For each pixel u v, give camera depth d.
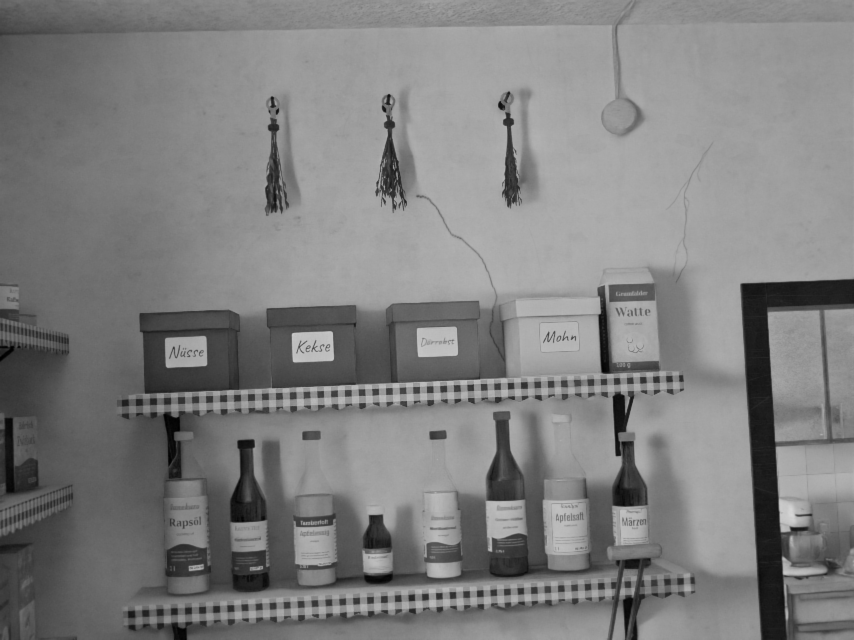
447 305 2.105
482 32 2.316
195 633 2.191
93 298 2.215
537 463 2.270
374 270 2.266
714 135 2.345
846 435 5.651
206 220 2.244
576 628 2.255
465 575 2.162
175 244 2.235
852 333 5.688
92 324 2.212
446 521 2.115
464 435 2.261
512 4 2.190
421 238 2.278
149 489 2.201
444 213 2.286
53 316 2.206
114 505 2.193
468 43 2.312
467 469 2.257
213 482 2.212
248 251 2.247
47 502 1.970
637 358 2.180
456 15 2.241
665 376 2.097
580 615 2.258
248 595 2.045
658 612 2.272
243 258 2.245
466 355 2.108
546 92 2.320
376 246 2.269
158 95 2.251
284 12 2.178
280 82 2.274
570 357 2.124
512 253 2.292
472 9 2.209
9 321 1.773
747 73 2.360
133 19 2.178
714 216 2.334
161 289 2.227
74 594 2.176
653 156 2.331
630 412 2.293
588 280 2.302
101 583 2.182
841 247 2.353
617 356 2.174
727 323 2.322
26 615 2.033
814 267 2.346
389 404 2.050
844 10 2.309
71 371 2.202
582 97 2.326
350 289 2.260
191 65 2.261
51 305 2.207
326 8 2.166
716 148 2.344
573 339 2.128
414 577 2.165
